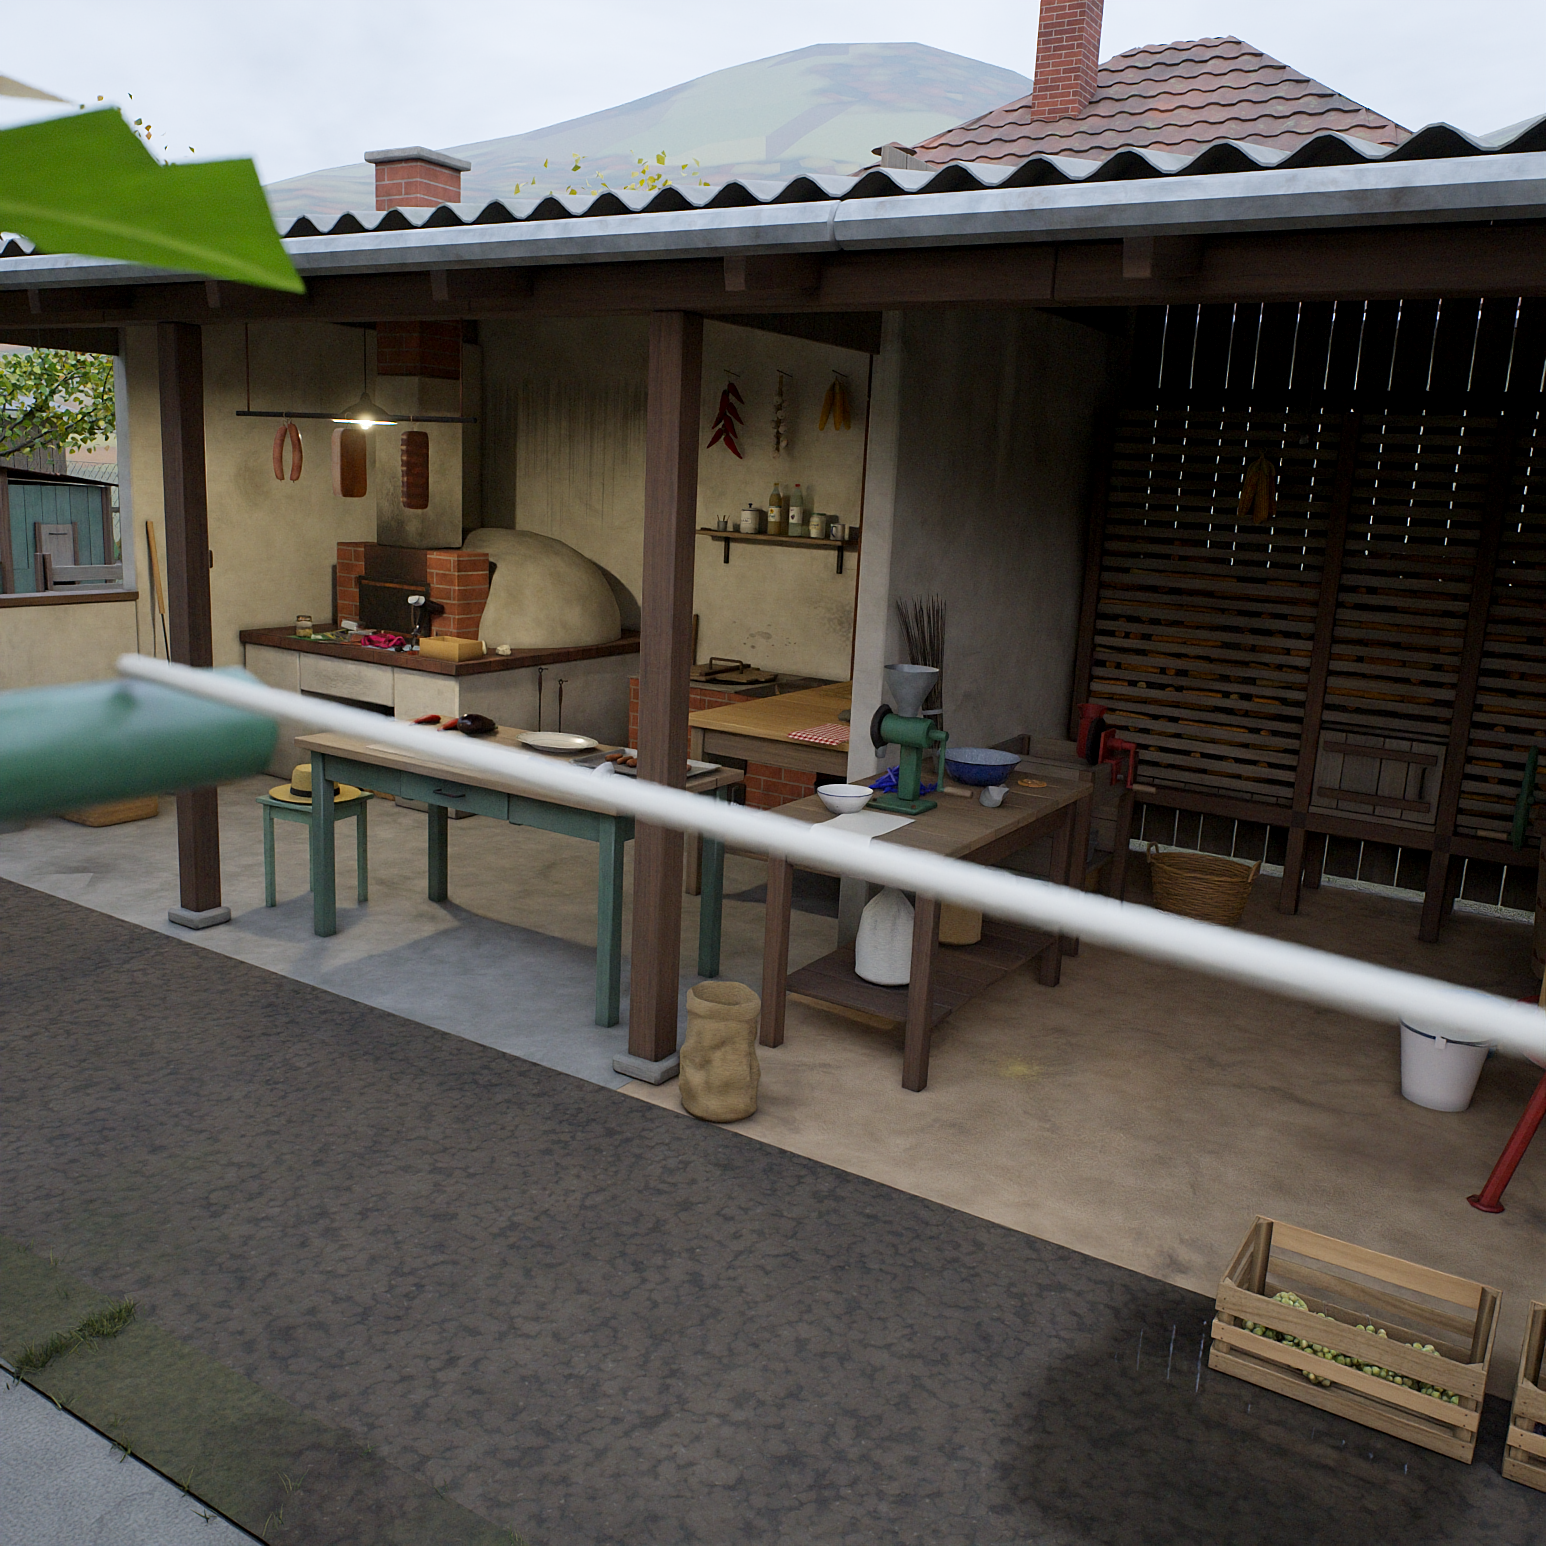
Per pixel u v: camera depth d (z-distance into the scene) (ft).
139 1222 10.593
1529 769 16.022
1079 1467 8.448
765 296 11.496
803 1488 8.159
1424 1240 11.249
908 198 9.054
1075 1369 9.386
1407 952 18.478
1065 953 17.681
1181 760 20.474
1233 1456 8.612
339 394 26.060
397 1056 13.745
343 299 14.127
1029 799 15.187
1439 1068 13.560
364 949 16.645
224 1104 12.561
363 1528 7.687
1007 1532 7.894
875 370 15.663
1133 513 20.307
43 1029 13.960
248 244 1.181
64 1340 9.163
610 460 27.660
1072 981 16.761
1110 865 22.036
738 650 26.695
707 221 9.838
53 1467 8.028
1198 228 8.159
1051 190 8.521
